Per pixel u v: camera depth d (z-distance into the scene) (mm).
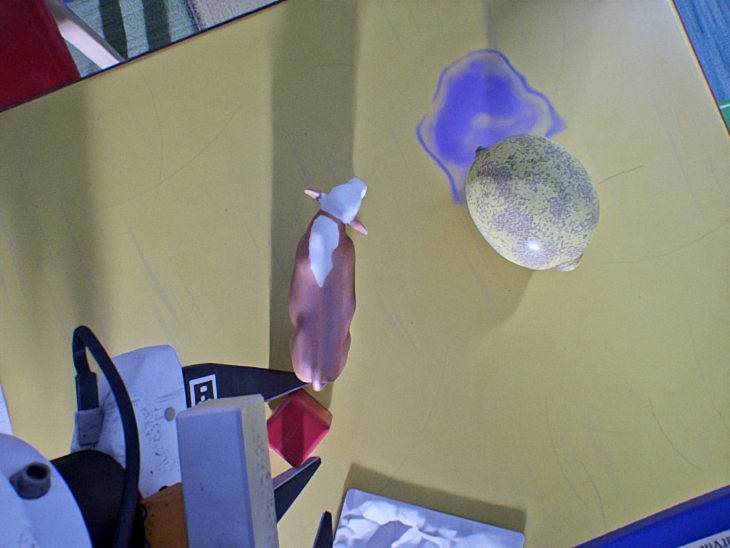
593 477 378
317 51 389
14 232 385
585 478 378
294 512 378
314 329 312
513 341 381
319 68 389
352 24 390
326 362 312
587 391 380
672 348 381
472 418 379
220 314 383
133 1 901
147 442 226
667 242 383
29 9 613
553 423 379
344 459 379
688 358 380
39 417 381
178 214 385
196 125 388
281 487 320
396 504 375
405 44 389
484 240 384
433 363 381
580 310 382
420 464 378
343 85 388
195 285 383
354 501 375
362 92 388
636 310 382
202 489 186
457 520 374
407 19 390
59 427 380
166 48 391
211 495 186
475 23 389
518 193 316
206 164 387
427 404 380
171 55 389
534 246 323
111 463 209
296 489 333
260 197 386
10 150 387
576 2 390
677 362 380
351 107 388
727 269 383
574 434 379
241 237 385
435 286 383
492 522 377
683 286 382
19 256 385
